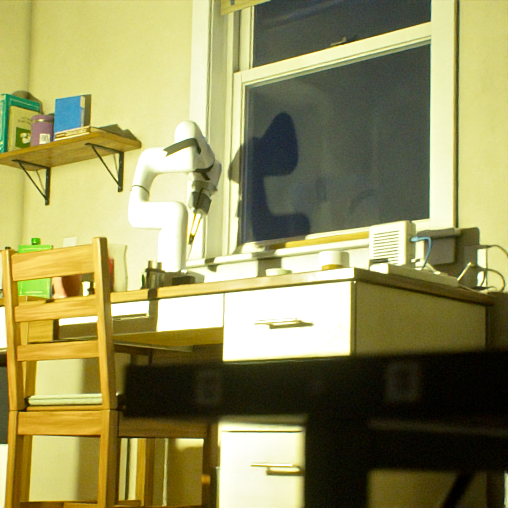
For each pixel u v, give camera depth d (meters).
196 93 4.143
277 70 4.050
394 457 0.795
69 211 4.541
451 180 3.419
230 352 3.076
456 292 3.145
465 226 3.390
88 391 4.047
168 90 4.263
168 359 3.976
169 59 4.279
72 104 4.467
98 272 3.181
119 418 3.185
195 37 4.180
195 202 3.858
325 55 3.919
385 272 2.963
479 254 3.343
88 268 3.219
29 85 4.795
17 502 3.371
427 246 3.446
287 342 2.956
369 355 0.745
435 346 3.078
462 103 3.447
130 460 4.160
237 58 4.214
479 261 3.340
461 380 0.700
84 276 4.439
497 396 0.684
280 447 2.930
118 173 4.376
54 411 3.306
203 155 3.765
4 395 4.089
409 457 0.807
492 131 3.371
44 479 3.890
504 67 3.372
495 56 3.395
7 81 4.724
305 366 0.777
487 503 3.240
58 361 3.967
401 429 0.803
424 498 2.990
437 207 3.438
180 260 3.518
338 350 2.850
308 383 0.774
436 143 3.468
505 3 3.396
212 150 3.814
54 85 4.691
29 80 4.799
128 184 4.342
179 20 4.269
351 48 3.852
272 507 2.924
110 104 4.460
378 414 0.736
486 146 3.377
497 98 3.374
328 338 2.874
